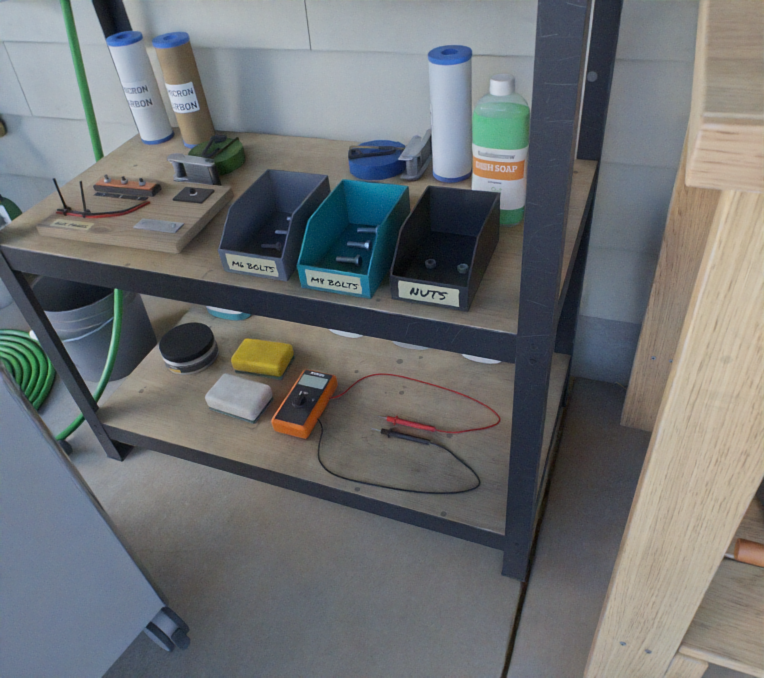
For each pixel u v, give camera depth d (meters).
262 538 1.199
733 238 0.419
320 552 1.166
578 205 0.935
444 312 0.783
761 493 0.887
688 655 0.783
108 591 0.900
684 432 0.544
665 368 1.180
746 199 0.400
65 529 0.801
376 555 1.151
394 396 1.273
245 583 1.135
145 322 1.571
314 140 1.188
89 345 1.474
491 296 0.797
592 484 1.218
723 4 0.469
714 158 0.341
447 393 1.266
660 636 0.767
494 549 1.138
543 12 0.509
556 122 0.562
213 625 1.083
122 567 0.909
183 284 0.905
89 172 1.177
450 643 1.024
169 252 0.944
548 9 0.506
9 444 0.699
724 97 0.352
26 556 0.764
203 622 1.089
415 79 1.096
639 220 1.110
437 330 0.783
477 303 0.789
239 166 1.132
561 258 0.674
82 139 1.479
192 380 1.363
